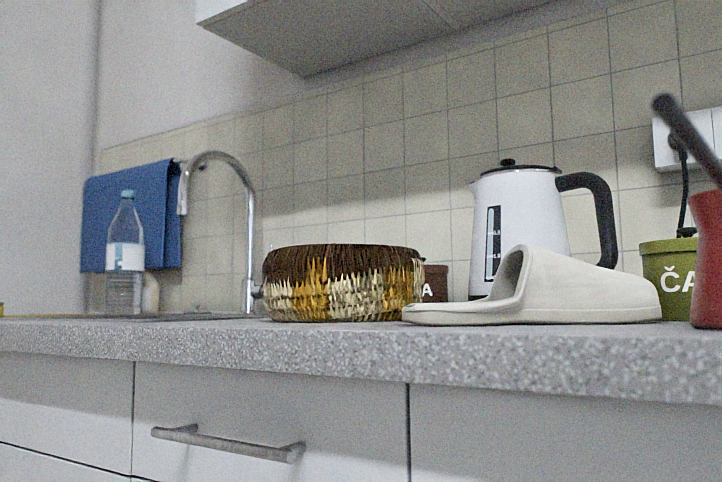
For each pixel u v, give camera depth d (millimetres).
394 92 1185
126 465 695
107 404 728
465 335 418
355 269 674
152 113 1674
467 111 1086
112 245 1379
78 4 1834
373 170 1198
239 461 589
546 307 544
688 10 887
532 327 494
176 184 1506
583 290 541
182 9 1637
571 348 375
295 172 1322
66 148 1766
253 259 1284
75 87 1805
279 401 566
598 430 398
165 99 1645
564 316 540
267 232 1356
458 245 1072
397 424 488
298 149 1323
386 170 1179
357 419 512
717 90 855
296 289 686
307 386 548
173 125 1613
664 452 374
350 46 1182
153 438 671
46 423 807
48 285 1689
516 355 395
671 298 605
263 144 1389
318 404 538
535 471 420
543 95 1005
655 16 913
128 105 1749
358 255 680
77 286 1763
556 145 984
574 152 966
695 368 335
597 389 364
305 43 1166
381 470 493
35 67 1705
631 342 355
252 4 1015
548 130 995
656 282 622
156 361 617
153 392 678
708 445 361
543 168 811
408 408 489
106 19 1864
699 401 332
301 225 1297
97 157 1821
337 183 1249
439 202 1103
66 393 784
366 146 1213
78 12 1832
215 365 565
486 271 802
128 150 1712
